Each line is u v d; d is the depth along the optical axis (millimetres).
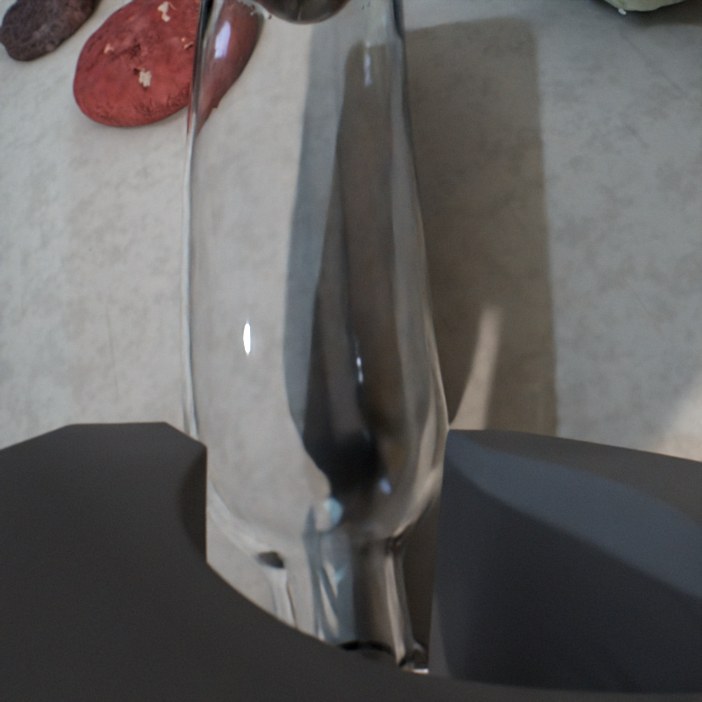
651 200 194
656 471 66
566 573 65
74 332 180
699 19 235
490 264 186
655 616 52
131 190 210
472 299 181
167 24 229
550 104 217
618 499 61
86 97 218
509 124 213
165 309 183
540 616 67
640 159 202
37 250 198
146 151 219
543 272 184
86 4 263
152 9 234
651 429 157
